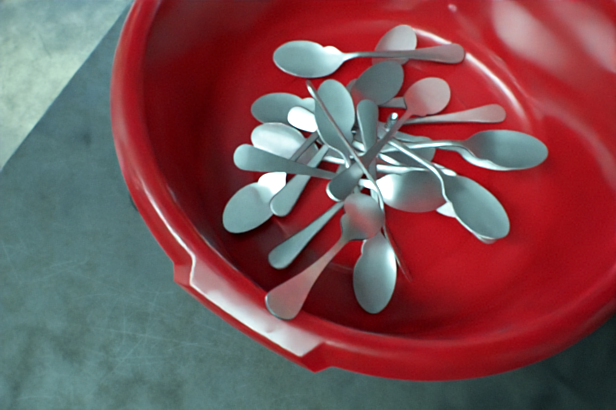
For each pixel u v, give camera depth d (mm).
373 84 481
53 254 437
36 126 474
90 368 410
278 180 449
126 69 340
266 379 416
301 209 462
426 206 442
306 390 416
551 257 414
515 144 445
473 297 442
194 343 421
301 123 475
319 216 461
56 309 423
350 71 513
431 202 442
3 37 1539
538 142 441
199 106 461
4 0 1583
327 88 456
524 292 395
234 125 487
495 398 424
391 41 517
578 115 447
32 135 471
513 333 302
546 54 466
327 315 427
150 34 357
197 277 300
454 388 424
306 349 291
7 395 398
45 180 458
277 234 455
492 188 484
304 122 474
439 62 526
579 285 334
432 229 464
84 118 480
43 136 472
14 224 443
